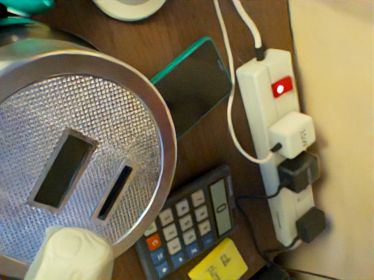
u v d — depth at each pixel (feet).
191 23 1.376
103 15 1.190
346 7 1.445
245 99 1.607
